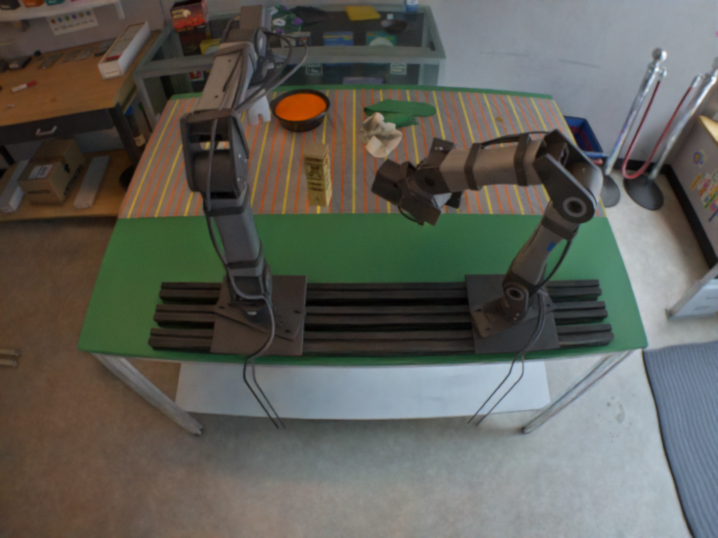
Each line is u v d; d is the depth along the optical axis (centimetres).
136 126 213.8
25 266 213.7
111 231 226.8
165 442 163.3
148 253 108.7
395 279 103.7
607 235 110.8
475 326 91.4
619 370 177.6
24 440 157.7
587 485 149.1
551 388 175.3
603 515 140.9
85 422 165.4
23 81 166.9
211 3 174.5
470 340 91.0
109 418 167.5
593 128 228.4
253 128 135.6
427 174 74.4
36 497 144.2
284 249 108.9
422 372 157.9
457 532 143.2
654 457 152.2
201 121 58.1
